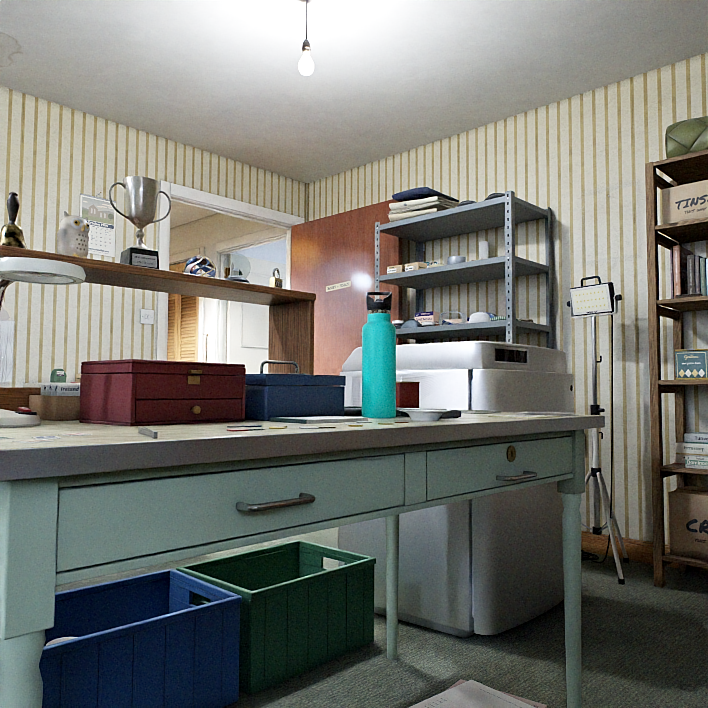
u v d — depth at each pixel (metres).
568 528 1.554
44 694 1.330
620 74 3.190
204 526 0.804
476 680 1.794
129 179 1.335
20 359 3.364
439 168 4.023
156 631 1.508
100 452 0.668
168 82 3.298
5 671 0.641
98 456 0.666
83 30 2.825
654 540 2.684
